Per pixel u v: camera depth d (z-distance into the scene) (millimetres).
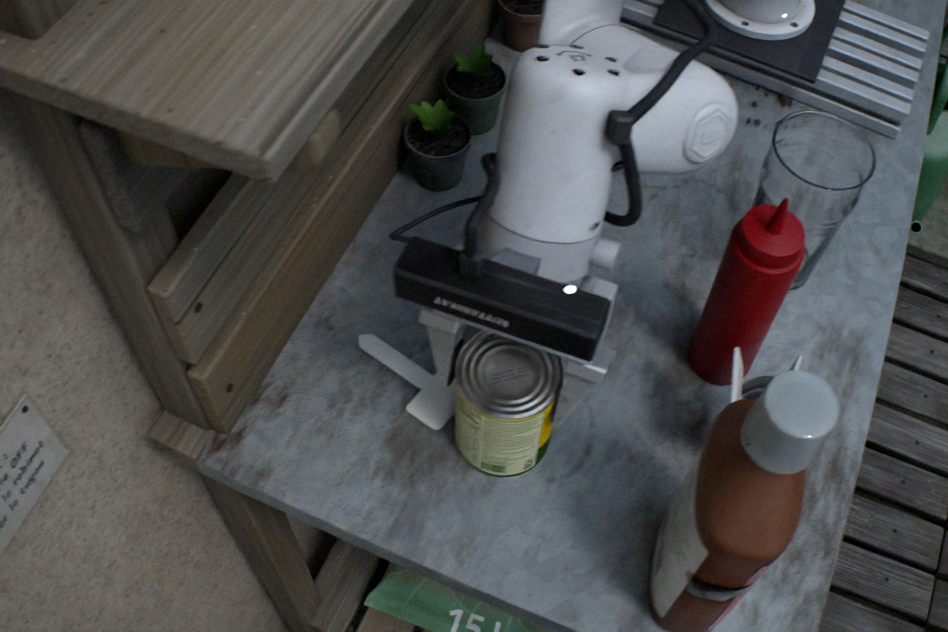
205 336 650
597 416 769
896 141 952
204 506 961
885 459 1694
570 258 587
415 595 1212
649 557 703
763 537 518
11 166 522
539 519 718
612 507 725
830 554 706
